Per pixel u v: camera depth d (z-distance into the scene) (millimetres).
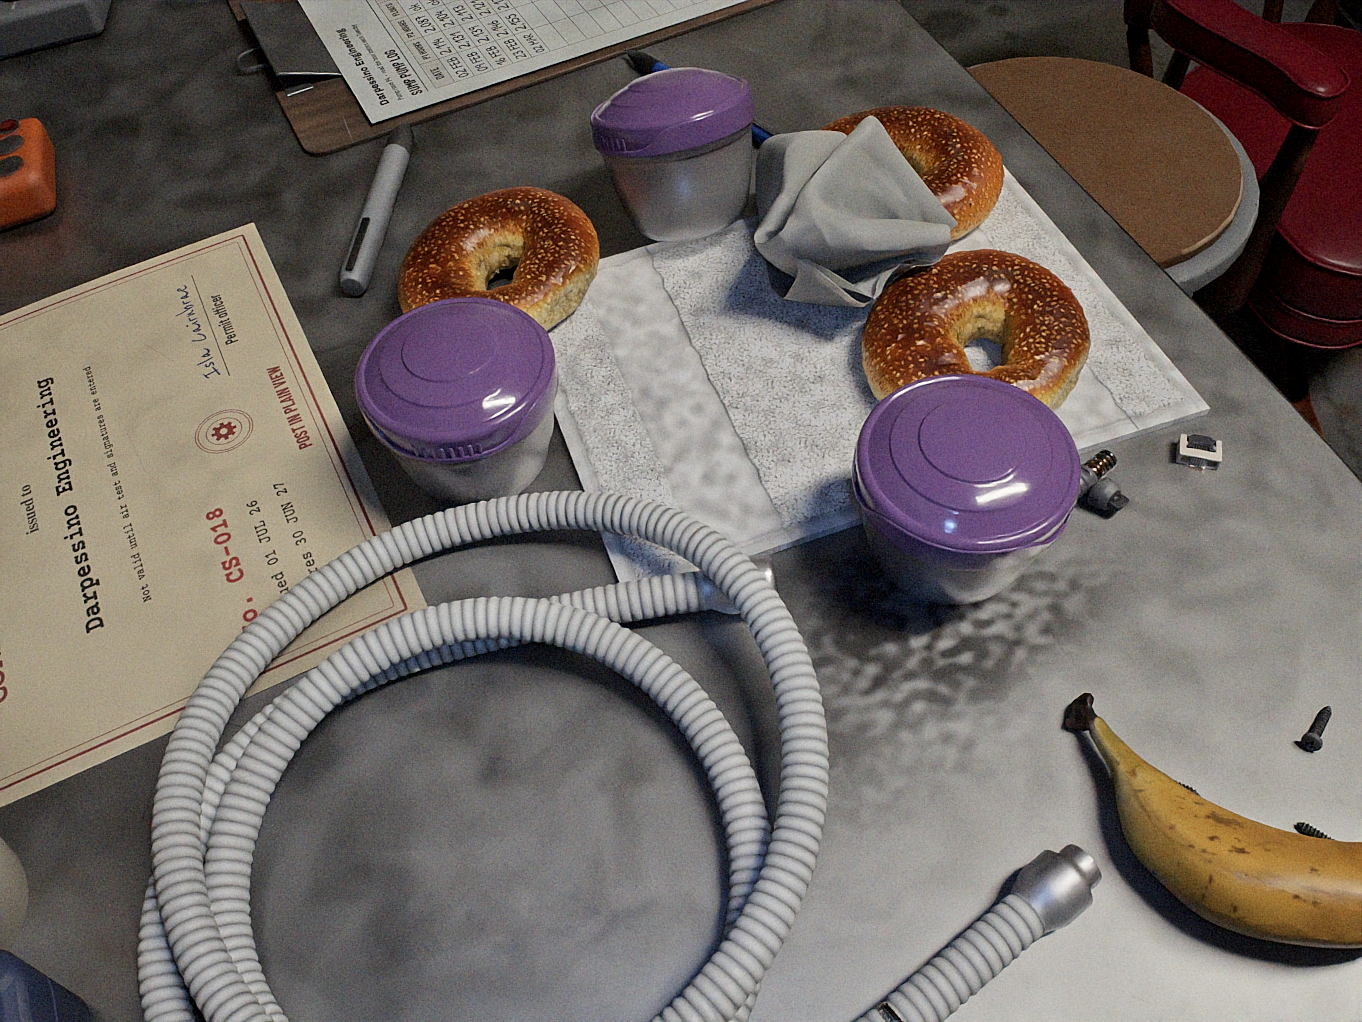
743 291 561
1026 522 395
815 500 481
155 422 536
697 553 431
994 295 510
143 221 629
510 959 380
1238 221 1022
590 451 505
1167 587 450
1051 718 420
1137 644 436
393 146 631
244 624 465
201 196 639
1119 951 369
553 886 394
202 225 623
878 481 409
